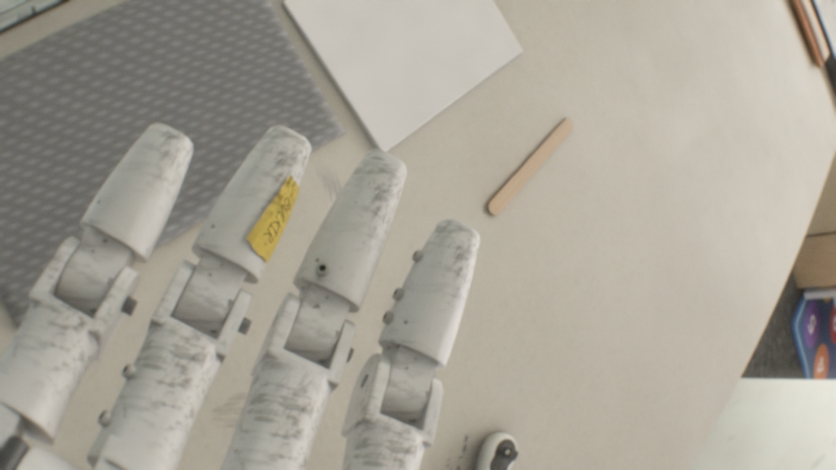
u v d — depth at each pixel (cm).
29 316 7.8
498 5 40.8
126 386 8.2
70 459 22.4
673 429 48.3
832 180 215.7
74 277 8.5
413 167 35.0
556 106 43.0
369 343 32.2
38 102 23.0
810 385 165.8
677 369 49.2
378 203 11.6
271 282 29.3
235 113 28.7
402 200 34.4
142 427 7.8
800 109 77.3
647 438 45.9
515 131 40.2
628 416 44.6
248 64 29.3
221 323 9.6
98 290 8.6
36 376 7.2
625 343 45.0
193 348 8.9
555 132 42.3
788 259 67.3
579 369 41.6
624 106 48.2
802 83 79.9
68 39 24.0
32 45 23.0
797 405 162.3
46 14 23.5
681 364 49.7
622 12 50.1
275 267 29.5
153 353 8.6
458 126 37.3
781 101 72.2
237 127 28.7
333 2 32.5
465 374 35.7
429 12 36.5
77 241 8.9
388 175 11.9
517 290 38.8
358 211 11.3
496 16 39.9
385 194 11.7
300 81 31.0
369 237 11.3
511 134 40.0
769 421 164.5
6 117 22.1
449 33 37.3
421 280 11.5
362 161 12.0
